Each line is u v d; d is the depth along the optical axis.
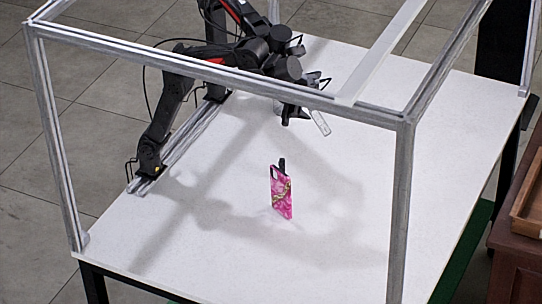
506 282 2.772
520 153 4.102
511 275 2.748
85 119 4.382
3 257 3.735
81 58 4.754
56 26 2.232
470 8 2.230
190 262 2.660
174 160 2.976
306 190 2.865
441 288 3.230
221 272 2.628
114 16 5.037
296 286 2.580
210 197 2.856
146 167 2.877
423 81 2.019
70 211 2.601
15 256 3.738
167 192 2.879
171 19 4.992
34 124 4.368
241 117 3.138
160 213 2.811
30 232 3.838
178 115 4.380
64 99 4.503
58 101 4.493
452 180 2.875
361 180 2.890
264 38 2.730
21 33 4.952
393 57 3.365
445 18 4.918
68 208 2.592
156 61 2.135
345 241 2.701
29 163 4.162
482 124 3.071
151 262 2.664
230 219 2.783
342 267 2.627
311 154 2.988
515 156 3.352
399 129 1.936
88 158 4.174
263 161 2.971
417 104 1.963
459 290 3.532
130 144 4.236
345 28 4.873
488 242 2.671
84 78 4.624
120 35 4.896
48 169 4.127
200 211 2.812
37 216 3.907
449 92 3.203
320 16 4.965
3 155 4.208
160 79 4.594
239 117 3.138
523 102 3.150
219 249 2.694
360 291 2.558
